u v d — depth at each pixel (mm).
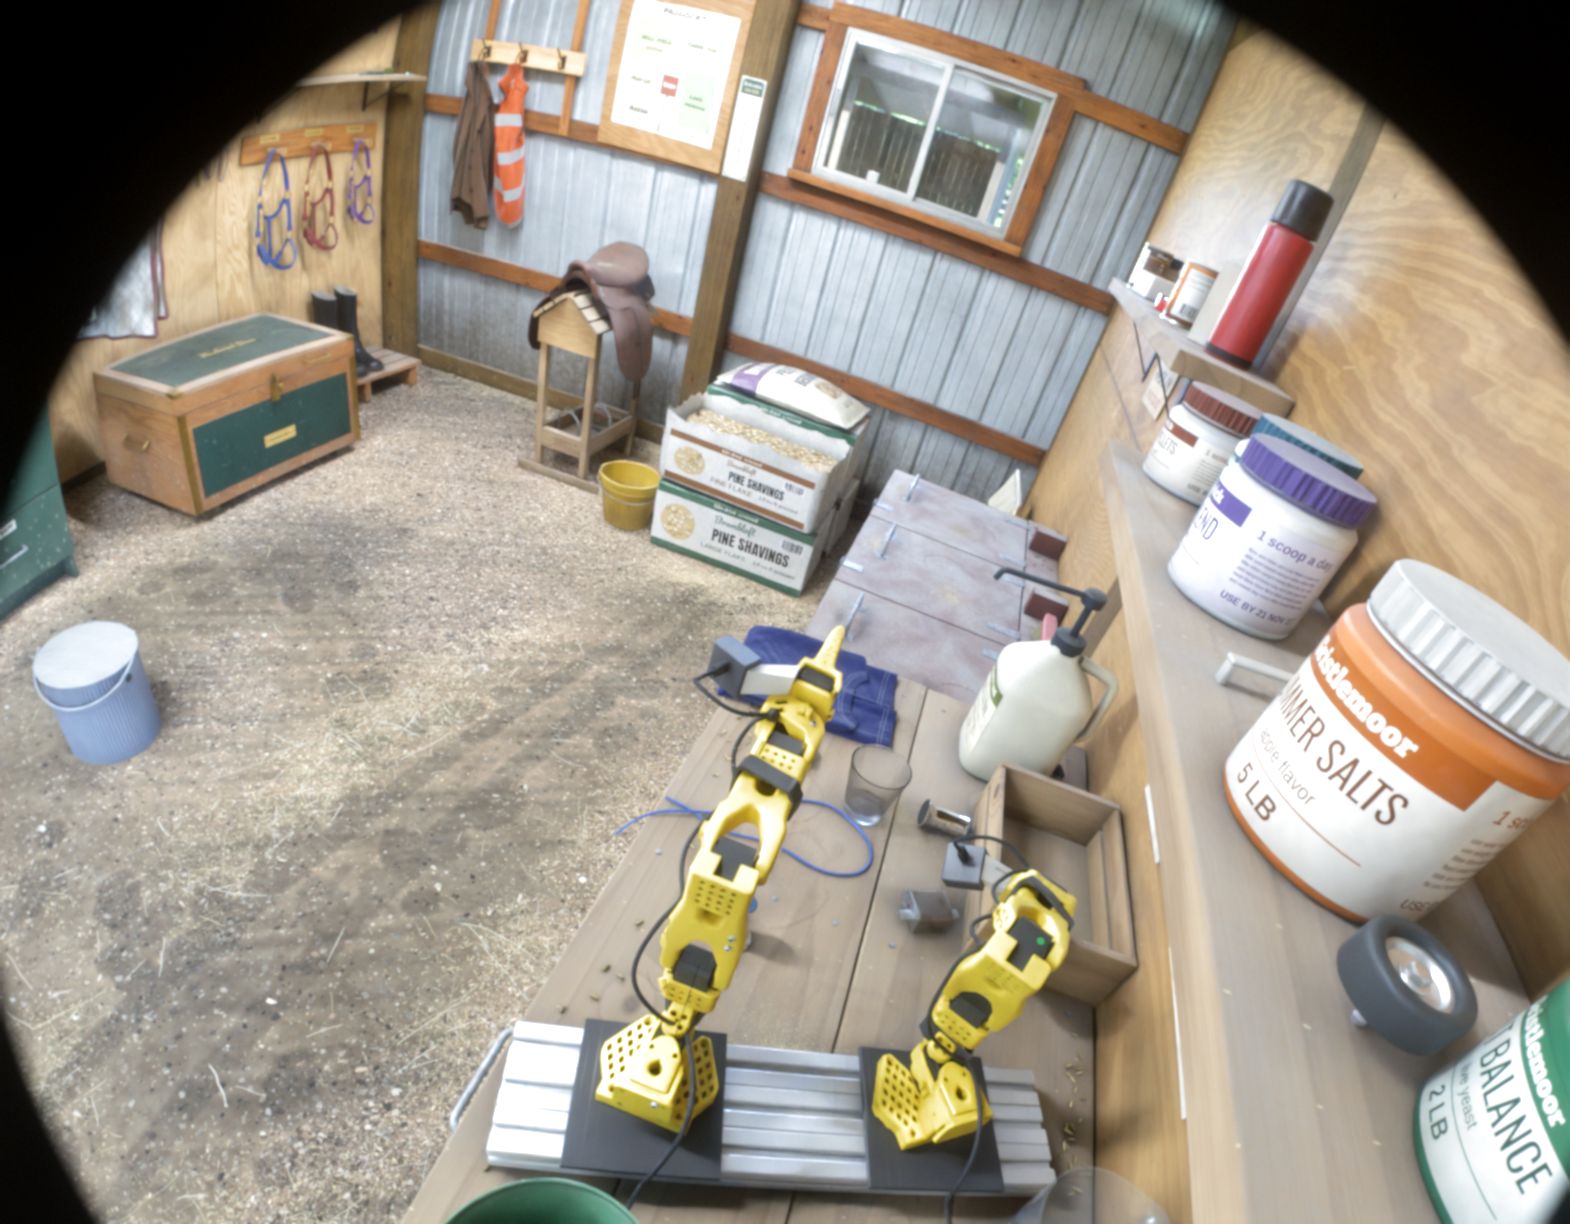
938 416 3541
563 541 3033
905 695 1295
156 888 1541
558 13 2793
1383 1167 264
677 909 569
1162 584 635
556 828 1999
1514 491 506
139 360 2258
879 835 1033
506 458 3429
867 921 927
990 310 3234
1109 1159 751
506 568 2790
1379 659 326
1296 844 367
